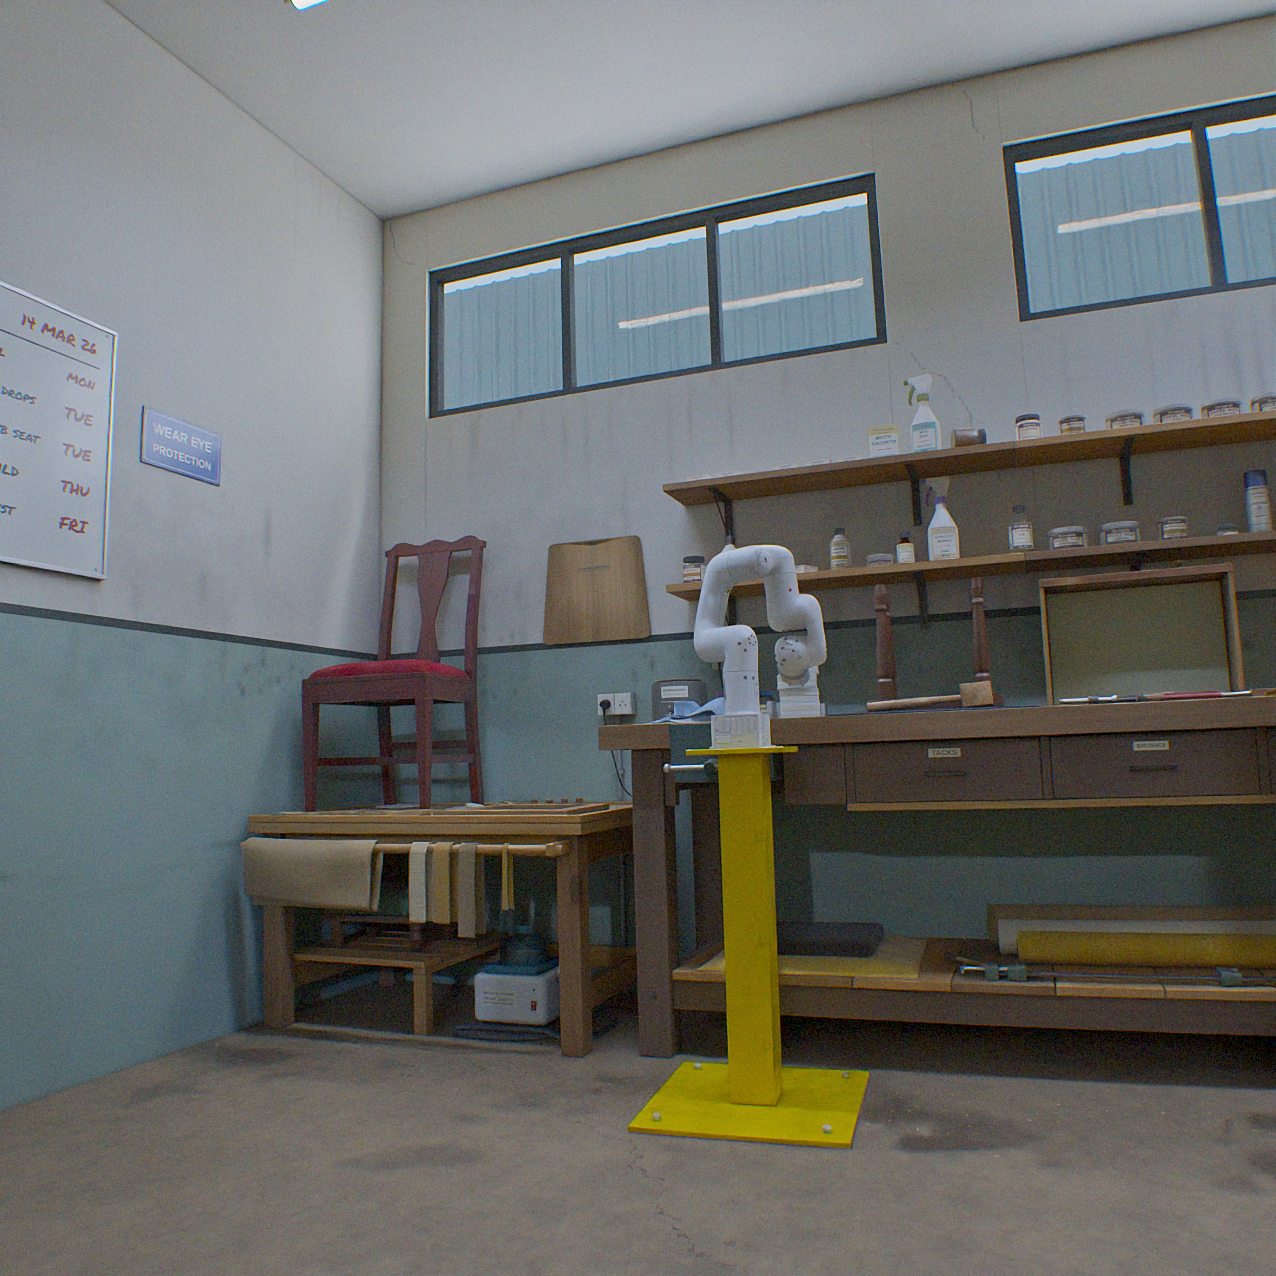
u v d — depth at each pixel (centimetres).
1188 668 255.6
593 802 334.3
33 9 247.0
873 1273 145.4
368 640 367.9
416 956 294.4
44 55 249.9
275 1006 294.8
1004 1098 217.3
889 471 300.4
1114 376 292.4
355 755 355.7
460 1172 187.5
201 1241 159.7
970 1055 249.4
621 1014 302.8
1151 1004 221.4
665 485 316.2
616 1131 207.0
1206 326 284.6
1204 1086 217.1
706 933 307.6
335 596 351.6
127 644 266.2
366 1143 202.8
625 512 344.3
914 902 298.1
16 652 235.0
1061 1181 173.5
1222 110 290.4
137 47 279.5
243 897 299.4
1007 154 312.2
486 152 351.0
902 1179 178.1
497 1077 244.9
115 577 264.0
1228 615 247.9
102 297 264.9
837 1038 269.6
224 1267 151.1
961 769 240.2
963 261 311.6
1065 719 227.7
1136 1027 222.0
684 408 340.3
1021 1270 143.8
